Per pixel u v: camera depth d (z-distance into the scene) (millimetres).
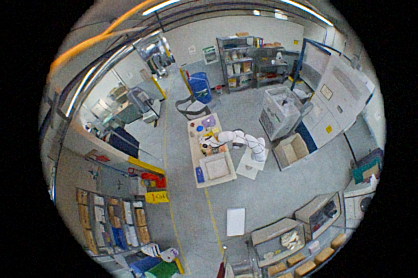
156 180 2086
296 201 1454
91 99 2411
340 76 537
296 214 1180
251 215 1601
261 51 2575
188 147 2697
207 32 1947
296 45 2221
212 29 1891
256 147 1054
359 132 873
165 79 5127
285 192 1648
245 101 3085
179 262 1075
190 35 1934
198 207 1900
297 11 1114
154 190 2244
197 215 1804
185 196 2072
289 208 1432
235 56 2396
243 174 2082
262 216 1528
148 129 3385
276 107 1628
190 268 972
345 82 484
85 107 2273
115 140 1382
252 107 2920
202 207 1888
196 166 1527
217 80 3360
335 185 1156
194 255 1228
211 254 1220
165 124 3297
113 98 2902
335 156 1509
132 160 1532
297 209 1347
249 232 1399
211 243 1393
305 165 1776
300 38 1918
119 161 1388
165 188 2238
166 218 1823
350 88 427
